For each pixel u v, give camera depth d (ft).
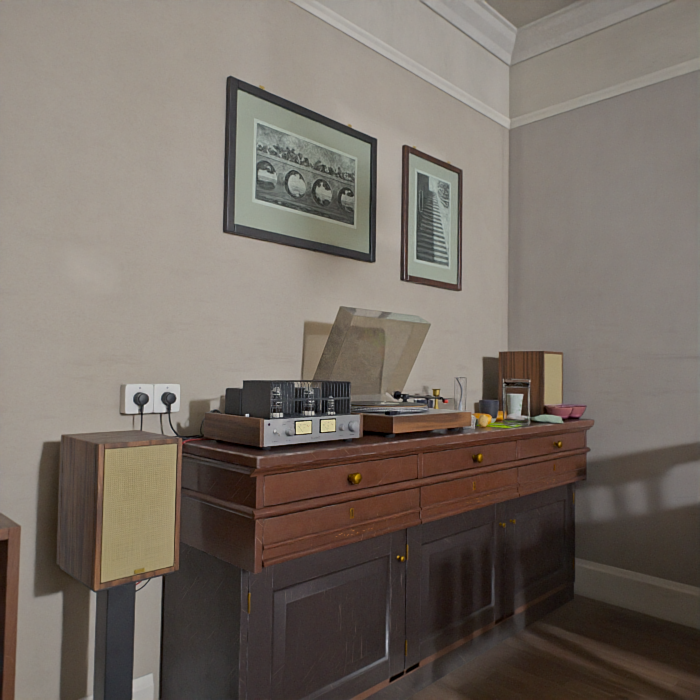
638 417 8.819
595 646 7.539
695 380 8.295
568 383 9.614
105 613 4.504
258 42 6.673
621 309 9.058
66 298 5.154
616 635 7.870
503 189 10.424
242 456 4.733
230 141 6.293
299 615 5.219
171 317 5.859
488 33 9.883
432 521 6.601
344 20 7.558
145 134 5.697
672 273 8.562
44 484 5.003
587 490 9.323
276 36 6.858
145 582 5.623
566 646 7.527
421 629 6.468
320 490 5.178
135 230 5.610
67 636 5.115
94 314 5.323
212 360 6.182
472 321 9.660
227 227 6.249
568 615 8.498
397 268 8.334
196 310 6.058
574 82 9.741
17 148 4.898
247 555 4.743
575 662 7.111
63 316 5.134
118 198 5.498
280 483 4.865
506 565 7.706
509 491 7.444
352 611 5.688
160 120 5.810
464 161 9.570
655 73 8.769
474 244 9.739
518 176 10.414
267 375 6.687
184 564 5.442
